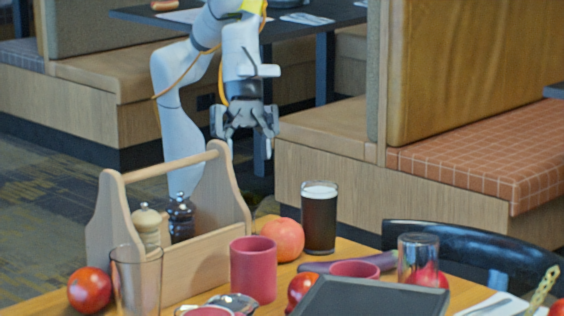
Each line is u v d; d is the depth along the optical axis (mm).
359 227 3992
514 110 4287
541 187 3573
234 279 1890
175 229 1935
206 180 2034
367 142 3881
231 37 2137
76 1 5141
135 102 4949
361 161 3922
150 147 5081
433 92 3854
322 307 1637
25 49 5411
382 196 3882
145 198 4668
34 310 1880
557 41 4375
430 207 3739
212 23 2217
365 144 3880
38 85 5278
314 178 4100
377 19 3725
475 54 3988
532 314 1632
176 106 2418
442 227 2248
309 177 4118
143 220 1870
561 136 3949
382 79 3767
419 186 3753
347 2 4846
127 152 4990
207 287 1948
